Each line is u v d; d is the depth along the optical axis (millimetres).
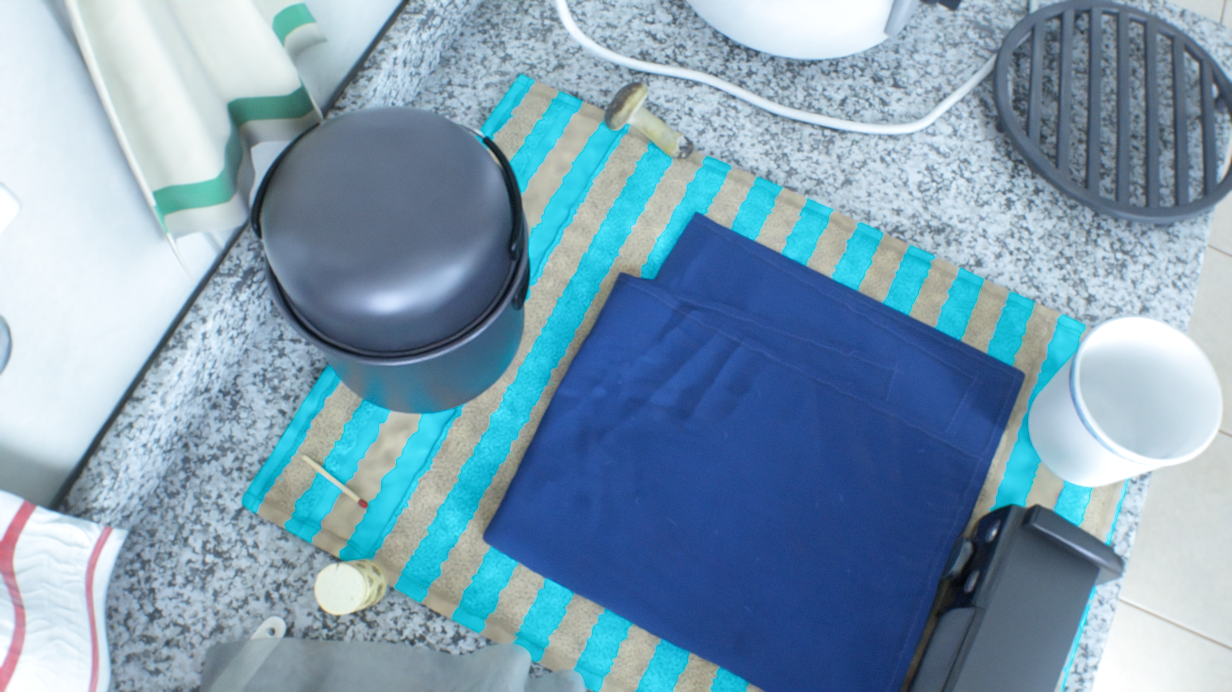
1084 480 523
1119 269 606
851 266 593
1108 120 649
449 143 432
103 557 446
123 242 448
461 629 509
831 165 625
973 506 536
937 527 528
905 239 607
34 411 435
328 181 421
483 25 655
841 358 567
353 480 531
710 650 497
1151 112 632
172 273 497
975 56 664
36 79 355
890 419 553
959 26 673
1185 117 632
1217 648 1378
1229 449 1496
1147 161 619
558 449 539
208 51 421
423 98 631
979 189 623
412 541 521
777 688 493
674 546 522
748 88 644
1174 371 504
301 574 516
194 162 421
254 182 484
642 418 547
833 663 501
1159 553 1429
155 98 383
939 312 584
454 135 436
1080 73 663
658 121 605
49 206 391
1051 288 599
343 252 409
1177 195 610
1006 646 458
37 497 463
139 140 405
